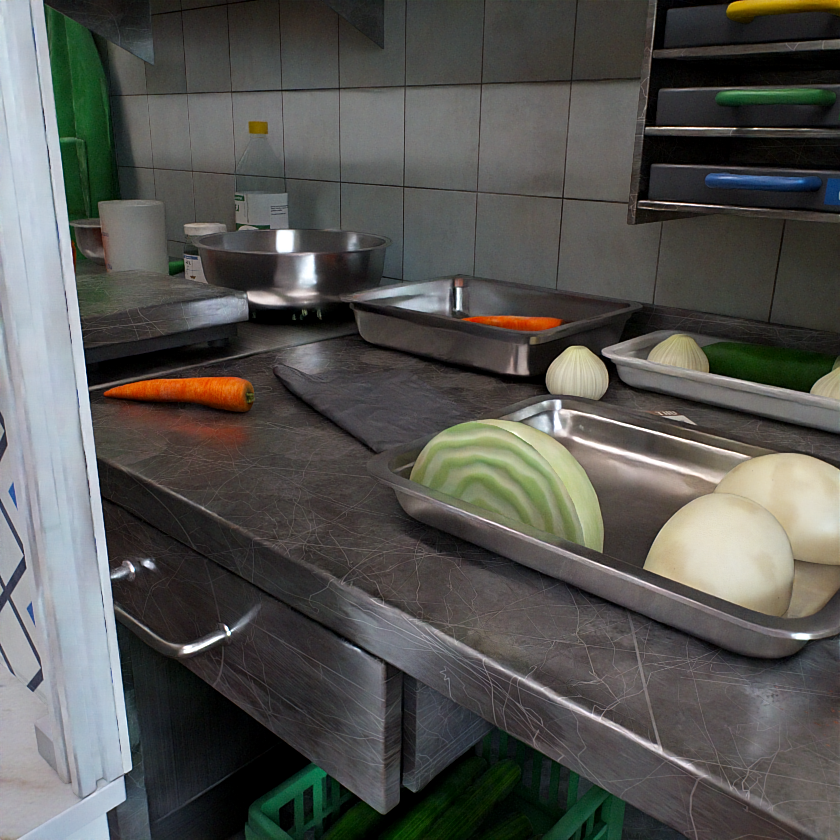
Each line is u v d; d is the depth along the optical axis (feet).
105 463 2.285
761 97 2.283
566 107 3.656
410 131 4.288
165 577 2.211
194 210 5.766
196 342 3.375
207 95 5.367
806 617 1.344
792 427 2.638
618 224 3.616
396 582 1.679
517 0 3.699
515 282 4.058
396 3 4.160
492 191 4.028
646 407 2.808
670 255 3.488
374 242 4.409
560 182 3.762
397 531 1.895
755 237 3.235
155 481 2.141
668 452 2.246
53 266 1.398
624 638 1.505
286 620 1.854
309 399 2.714
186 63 5.440
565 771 4.212
